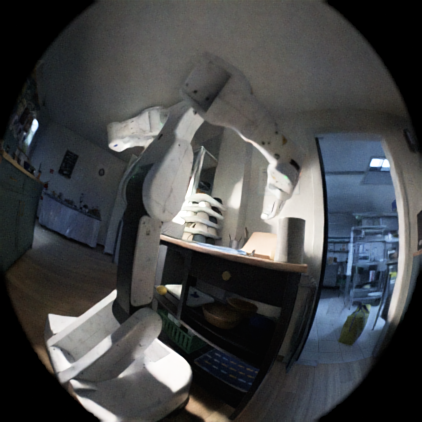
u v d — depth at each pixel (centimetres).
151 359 42.9
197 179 145.3
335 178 203.2
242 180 137.2
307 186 106.2
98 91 127.7
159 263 117.0
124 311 32.4
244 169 140.3
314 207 96.6
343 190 221.8
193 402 29.6
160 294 84.9
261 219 129.2
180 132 48.5
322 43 35.4
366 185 159.6
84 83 101.0
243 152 146.8
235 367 53.7
